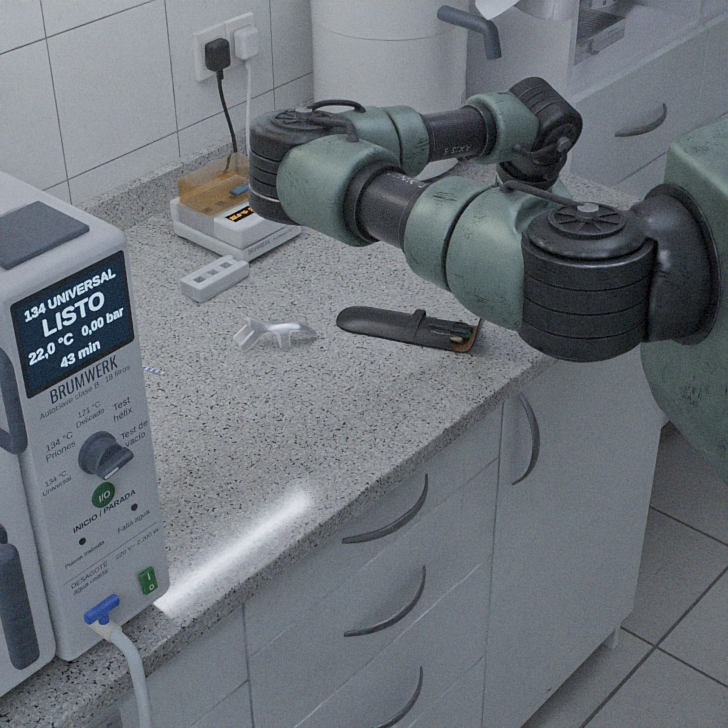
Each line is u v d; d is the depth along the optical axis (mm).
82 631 1173
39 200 1066
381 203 1094
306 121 1182
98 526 1135
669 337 1000
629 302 961
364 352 1617
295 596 1445
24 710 1163
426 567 1662
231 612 1360
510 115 1324
